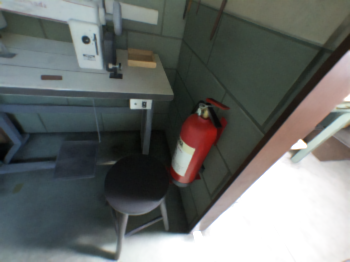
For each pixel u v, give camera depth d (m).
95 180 1.133
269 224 1.153
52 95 0.608
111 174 0.697
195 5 0.877
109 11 0.874
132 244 0.906
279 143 0.438
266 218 1.182
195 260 0.911
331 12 0.298
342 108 1.077
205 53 0.771
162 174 0.749
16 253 0.802
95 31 0.655
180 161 0.670
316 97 0.333
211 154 0.730
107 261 0.835
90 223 0.940
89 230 0.914
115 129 1.513
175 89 1.270
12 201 0.952
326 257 1.078
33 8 0.585
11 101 1.113
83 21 0.634
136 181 0.700
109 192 0.638
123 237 0.752
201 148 0.588
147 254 0.887
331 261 1.067
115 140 1.440
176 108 1.250
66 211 0.961
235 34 0.552
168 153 1.454
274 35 0.407
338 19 0.289
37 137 1.301
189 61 0.971
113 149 1.363
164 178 0.736
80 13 0.620
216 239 1.011
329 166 1.782
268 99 0.427
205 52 0.771
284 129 0.392
